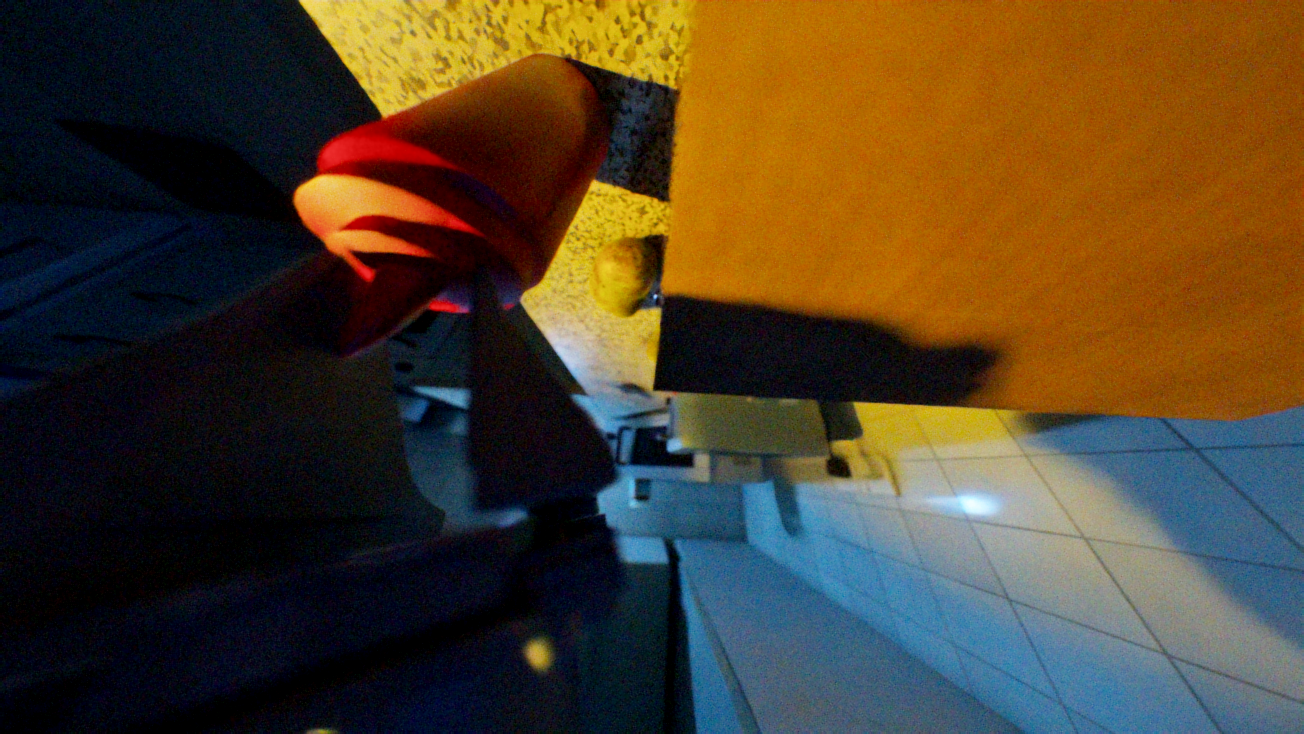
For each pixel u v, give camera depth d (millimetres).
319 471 51
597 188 180
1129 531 228
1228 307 60
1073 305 61
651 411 838
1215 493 195
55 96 706
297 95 681
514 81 91
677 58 122
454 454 1145
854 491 518
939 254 52
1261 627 177
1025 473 294
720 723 321
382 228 56
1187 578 202
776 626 452
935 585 370
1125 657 224
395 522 74
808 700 304
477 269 67
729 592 575
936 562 372
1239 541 186
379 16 114
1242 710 180
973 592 328
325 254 56
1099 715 234
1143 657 216
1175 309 61
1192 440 206
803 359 78
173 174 890
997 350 73
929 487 391
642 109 139
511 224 72
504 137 74
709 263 55
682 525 1046
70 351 704
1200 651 195
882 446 476
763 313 65
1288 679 168
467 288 71
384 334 59
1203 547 198
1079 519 255
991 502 320
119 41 605
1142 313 62
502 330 55
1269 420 181
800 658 374
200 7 553
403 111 66
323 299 53
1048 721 261
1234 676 183
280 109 711
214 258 949
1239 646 183
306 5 112
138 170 856
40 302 790
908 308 62
